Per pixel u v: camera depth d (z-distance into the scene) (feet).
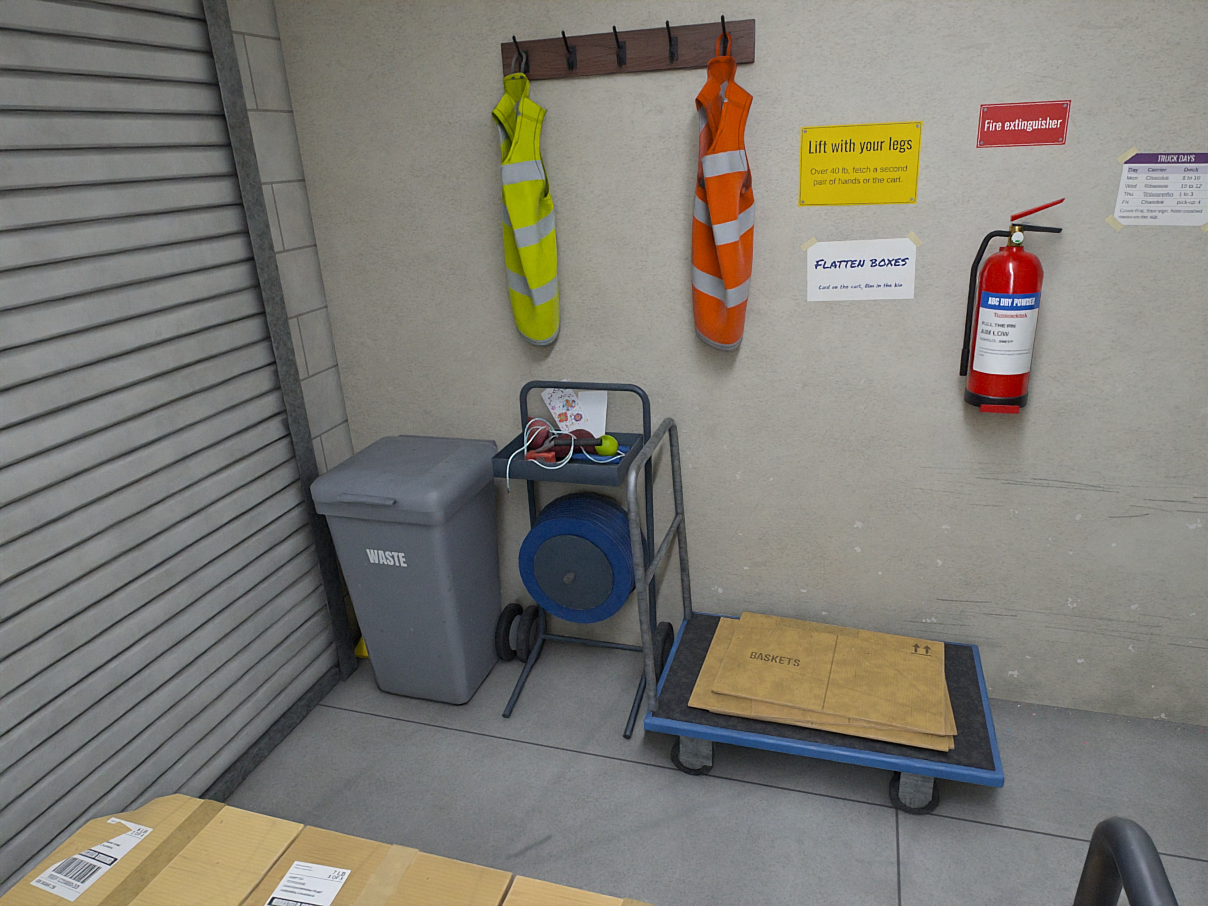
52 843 5.749
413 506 7.235
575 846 6.636
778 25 6.484
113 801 6.200
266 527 7.742
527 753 7.698
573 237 7.640
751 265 6.894
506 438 8.678
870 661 7.373
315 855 4.254
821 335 7.293
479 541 8.201
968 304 6.502
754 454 7.906
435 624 7.900
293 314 8.213
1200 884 5.983
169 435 6.581
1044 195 6.371
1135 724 7.636
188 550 6.815
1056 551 7.379
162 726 6.622
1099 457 6.970
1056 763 7.223
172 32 6.290
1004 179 6.413
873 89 6.453
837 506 7.850
